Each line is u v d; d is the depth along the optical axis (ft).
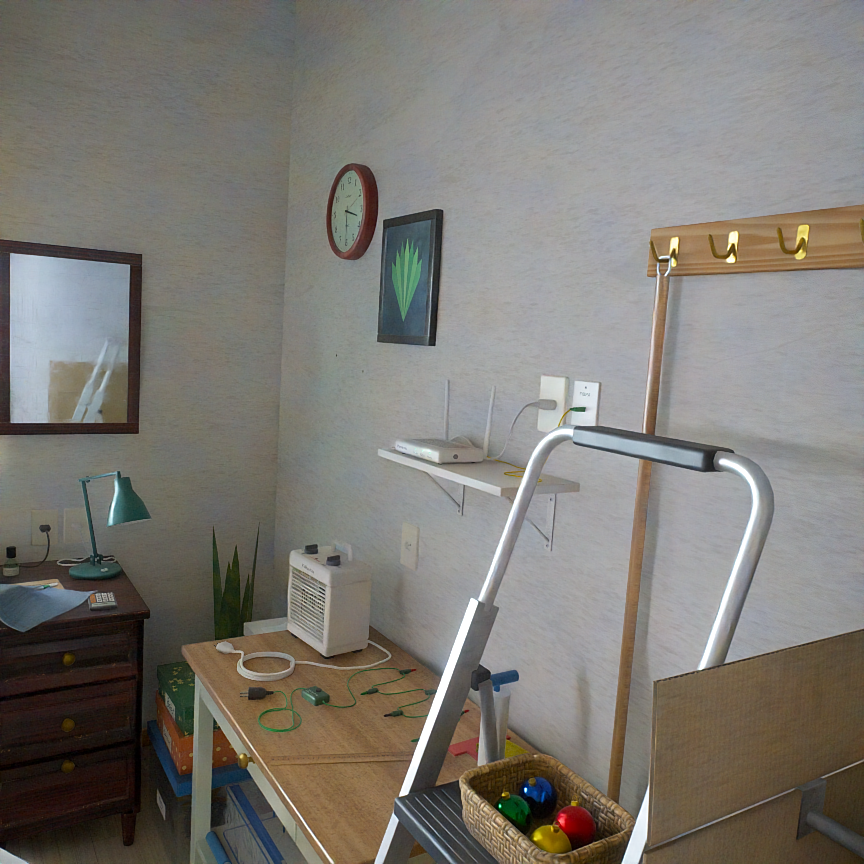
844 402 3.628
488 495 6.049
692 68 4.354
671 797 2.406
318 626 7.098
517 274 5.717
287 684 6.181
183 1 8.666
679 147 4.437
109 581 8.062
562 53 5.277
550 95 5.387
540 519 5.516
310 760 5.084
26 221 8.157
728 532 4.178
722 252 4.134
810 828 2.813
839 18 3.631
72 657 7.023
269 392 9.788
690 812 2.458
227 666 6.441
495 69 5.926
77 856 7.483
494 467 5.602
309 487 9.079
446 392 6.195
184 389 9.236
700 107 4.311
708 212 4.272
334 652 6.674
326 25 8.573
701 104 4.305
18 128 8.009
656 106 4.579
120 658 7.367
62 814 7.261
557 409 5.307
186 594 9.576
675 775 2.409
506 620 5.864
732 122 4.135
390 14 7.328
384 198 7.458
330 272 8.531
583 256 5.119
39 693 7.052
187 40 8.741
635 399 4.740
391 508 7.387
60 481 8.662
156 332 8.985
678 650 4.473
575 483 5.145
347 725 5.590
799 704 2.732
